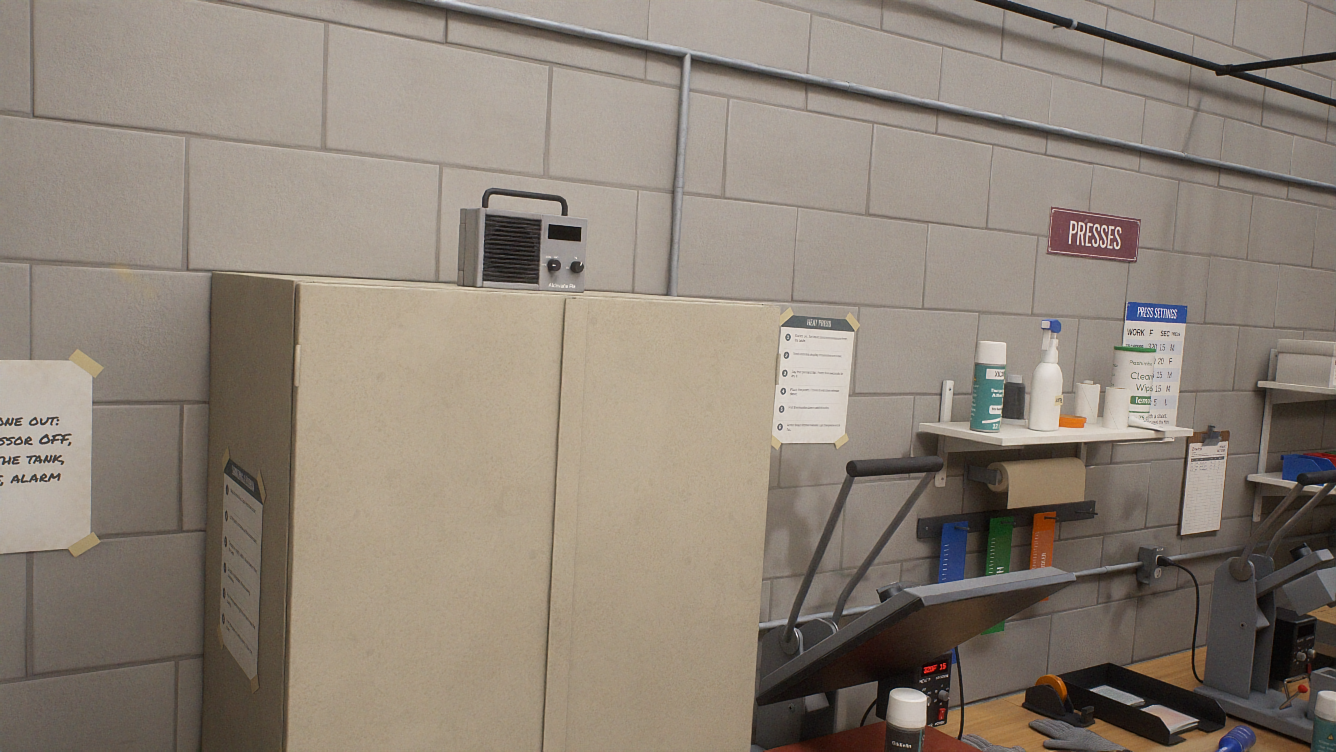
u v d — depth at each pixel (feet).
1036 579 6.459
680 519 5.525
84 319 5.281
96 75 5.199
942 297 8.656
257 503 4.836
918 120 8.300
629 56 6.822
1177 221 10.374
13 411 5.150
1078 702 9.307
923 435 8.707
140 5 5.272
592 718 5.353
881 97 8.002
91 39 5.171
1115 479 10.256
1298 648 9.648
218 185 5.555
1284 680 9.095
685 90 7.008
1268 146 11.143
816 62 7.677
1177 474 10.841
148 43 5.309
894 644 6.604
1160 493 10.706
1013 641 9.644
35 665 5.324
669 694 5.606
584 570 5.235
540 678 5.161
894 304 8.370
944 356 8.746
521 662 5.094
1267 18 10.878
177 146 5.433
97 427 5.364
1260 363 11.510
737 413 5.660
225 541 5.326
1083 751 8.406
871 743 7.233
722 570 5.715
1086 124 9.443
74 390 5.284
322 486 4.477
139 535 5.529
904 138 8.235
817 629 7.770
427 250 6.217
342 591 4.572
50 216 5.157
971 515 9.076
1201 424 10.989
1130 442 10.296
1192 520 11.025
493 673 5.017
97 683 5.489
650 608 5.479
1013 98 8.880
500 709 5.057
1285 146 11.331
